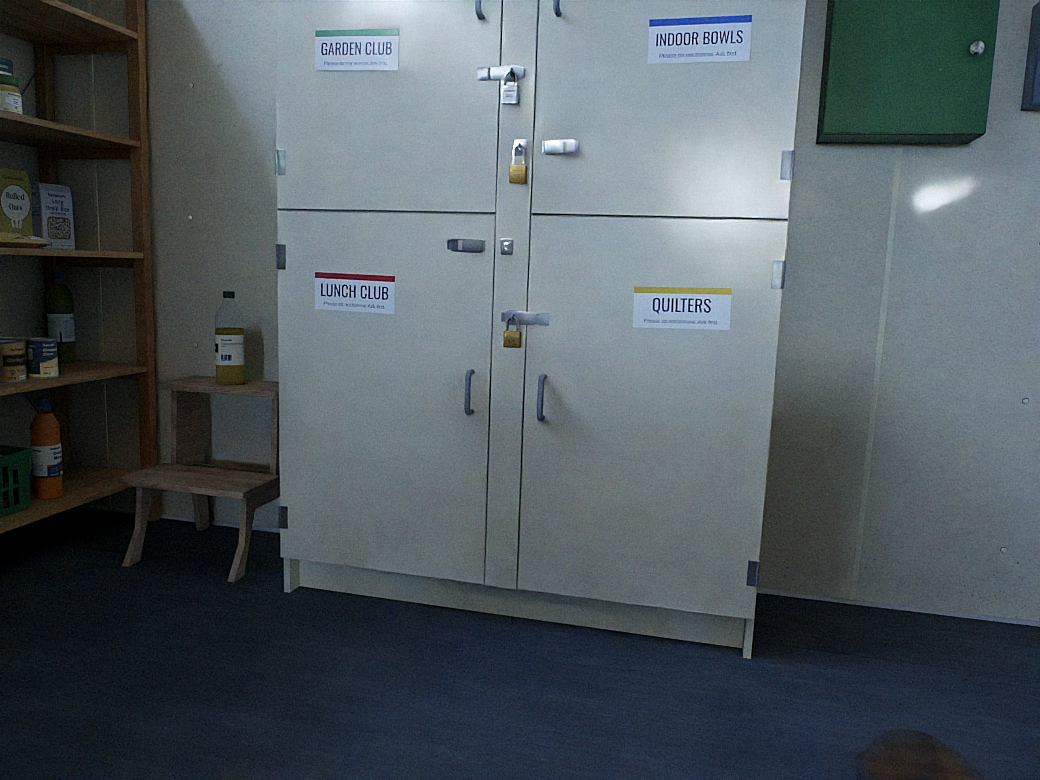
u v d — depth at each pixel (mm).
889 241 2061
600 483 1876
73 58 2563
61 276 2553
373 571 2130
